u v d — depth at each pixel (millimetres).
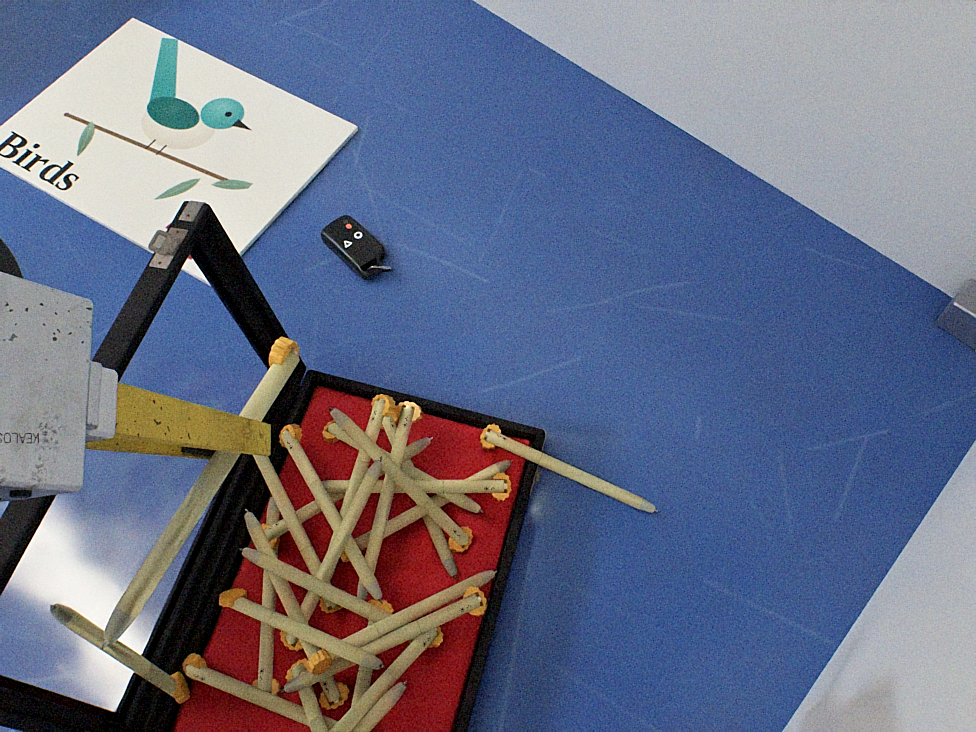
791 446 694
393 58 904
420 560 626
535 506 665
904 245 766
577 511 664
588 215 806
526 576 638
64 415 261
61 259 769
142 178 809
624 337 741
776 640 619
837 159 754
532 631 619
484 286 764
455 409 683
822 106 728
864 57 670
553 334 741
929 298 768
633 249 788
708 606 630
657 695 599
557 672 605
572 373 723
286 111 855
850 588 639
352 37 918
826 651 616
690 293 765
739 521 662
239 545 625
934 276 766
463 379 718
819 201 800
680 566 644
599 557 646
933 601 488
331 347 731
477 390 713
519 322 747
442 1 949
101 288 755
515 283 767
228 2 941
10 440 243
